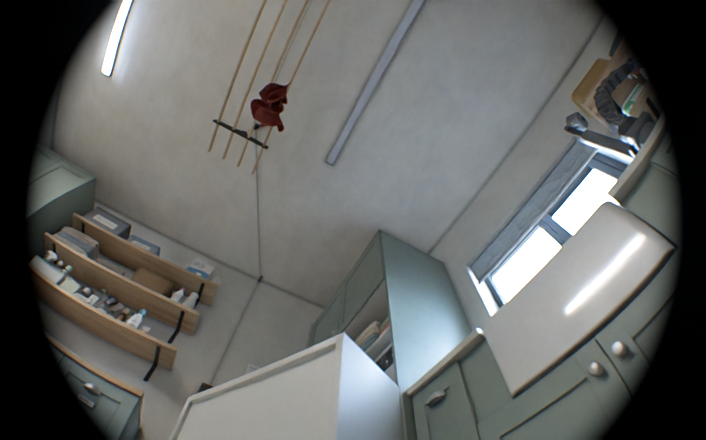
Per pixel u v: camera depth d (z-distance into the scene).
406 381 1.230
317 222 2.737
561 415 0.614
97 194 2.659
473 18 1.922
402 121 2.289
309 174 2.517
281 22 1.977
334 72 2.135
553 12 1.852
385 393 0.844
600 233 0.722
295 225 2.759
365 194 2.589
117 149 2.439
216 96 2.228
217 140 2.396
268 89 1.712
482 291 2.009
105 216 2.315
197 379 1.957
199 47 2.054
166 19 1.949
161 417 1.630
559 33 1.919
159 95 2.221
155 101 2.243
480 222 2.320
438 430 0.951
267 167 2.498
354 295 2.227
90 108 2.257
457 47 2.022
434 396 1.013
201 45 2.047
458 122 2.277
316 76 2.151
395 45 1.982
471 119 2.261
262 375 0.898
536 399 0.692
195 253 2.904
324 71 2.133
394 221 2.708
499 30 1.948
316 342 2.578
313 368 0.803
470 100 2.194
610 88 1.106
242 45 2.051
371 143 2.377
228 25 1.984
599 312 0.635
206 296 2.444
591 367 0.578
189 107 2.269
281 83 2.179
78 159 2.484
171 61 2.098
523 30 1.935
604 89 1.098
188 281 2.373
